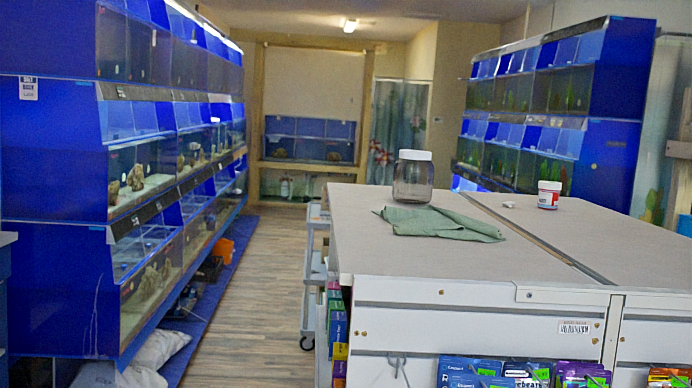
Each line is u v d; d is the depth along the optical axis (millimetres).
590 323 886
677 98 3469
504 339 883
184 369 3138
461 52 8159
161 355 3068
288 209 8280
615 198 3560
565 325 885
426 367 884
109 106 3559
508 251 1091
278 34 10795
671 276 990
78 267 2466
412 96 8246
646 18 3403
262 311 4200
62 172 2402
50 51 2327
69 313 2495
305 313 3489
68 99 2359
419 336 876
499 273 933
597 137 3496
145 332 2935
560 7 6143
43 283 2469
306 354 3531
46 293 2476
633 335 893
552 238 1240
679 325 895
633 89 3463
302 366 3366
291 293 4641
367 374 881
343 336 1491
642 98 3474
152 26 3501
